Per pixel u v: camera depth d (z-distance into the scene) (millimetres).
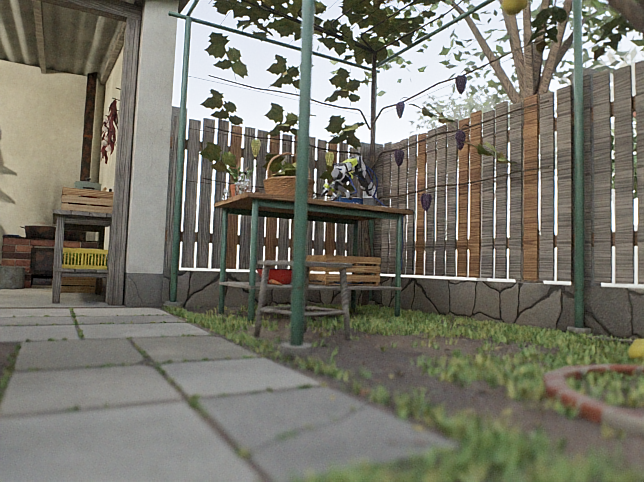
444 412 1031
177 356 1681
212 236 3768
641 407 1196
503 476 760
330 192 4306
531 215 2970
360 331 2550
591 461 777
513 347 2154
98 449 818
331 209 3002
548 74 6961
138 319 2714
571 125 2772
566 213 2763
